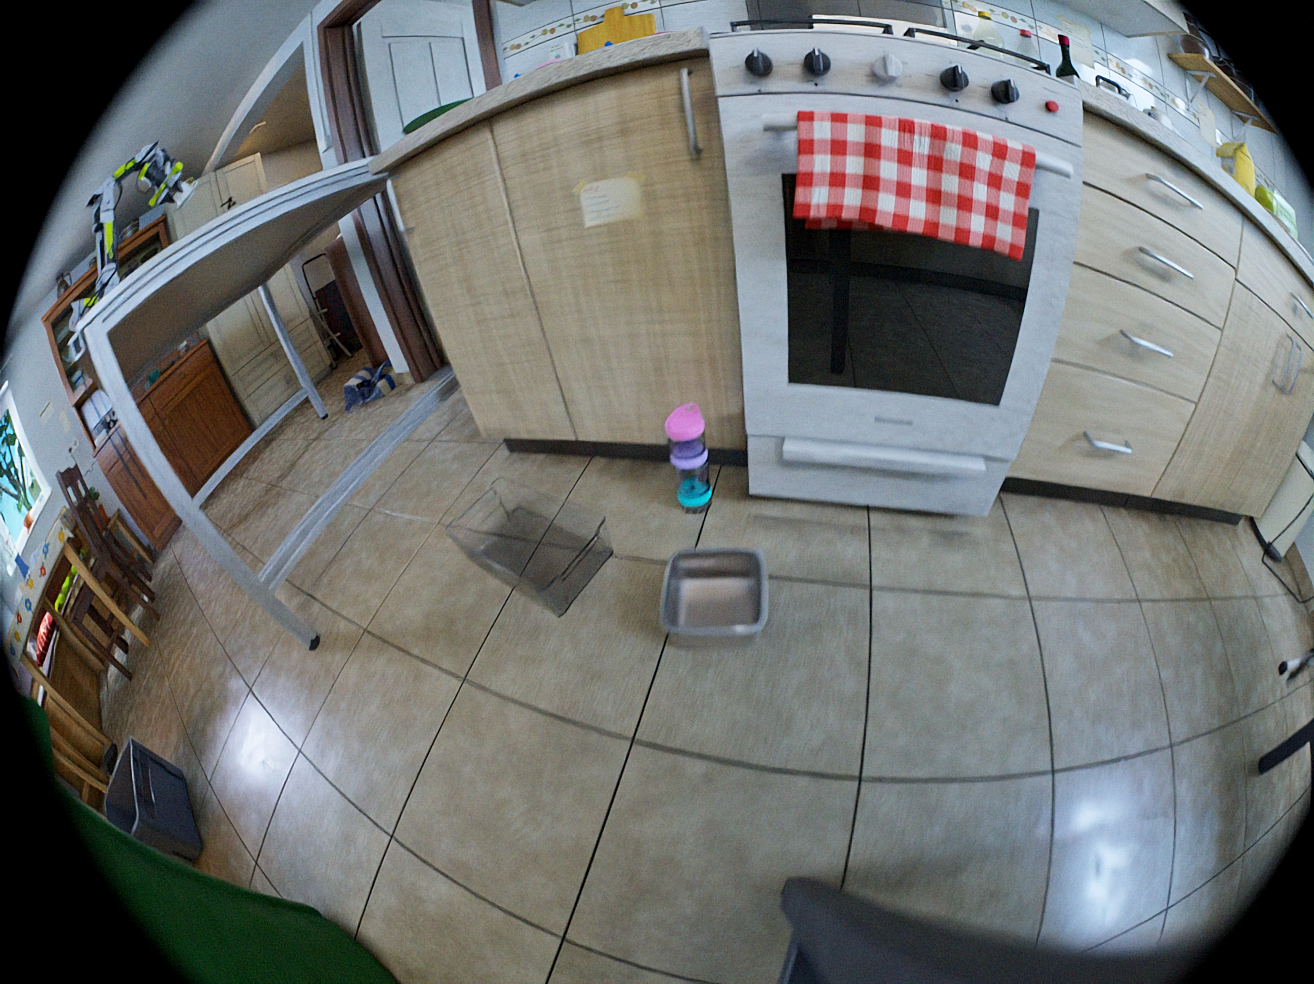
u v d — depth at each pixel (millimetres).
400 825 441
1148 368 424
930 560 714
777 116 329
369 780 494
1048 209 317
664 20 598
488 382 898
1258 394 258
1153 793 253
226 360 1501
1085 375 502
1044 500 762
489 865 412
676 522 874
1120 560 596
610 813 479
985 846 341
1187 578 491
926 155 309
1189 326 322
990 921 250
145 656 614
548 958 306
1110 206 297
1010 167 272
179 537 1222
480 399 942
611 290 679
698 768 519
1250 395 278
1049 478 666
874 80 297
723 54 319
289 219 633
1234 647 310
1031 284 399
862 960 89
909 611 648
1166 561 546
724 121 385
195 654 662
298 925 179
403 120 1063
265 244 693
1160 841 179
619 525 887
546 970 291
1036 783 378
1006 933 223
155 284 226
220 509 1309
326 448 1451
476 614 755
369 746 544
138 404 886
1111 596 549
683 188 527
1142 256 313
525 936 330
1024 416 533
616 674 644
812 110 348
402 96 983
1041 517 731
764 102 355
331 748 530
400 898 342
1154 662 415
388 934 284
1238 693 238
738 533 831
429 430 1346
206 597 851
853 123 309
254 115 687
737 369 730
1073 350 487
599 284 675
